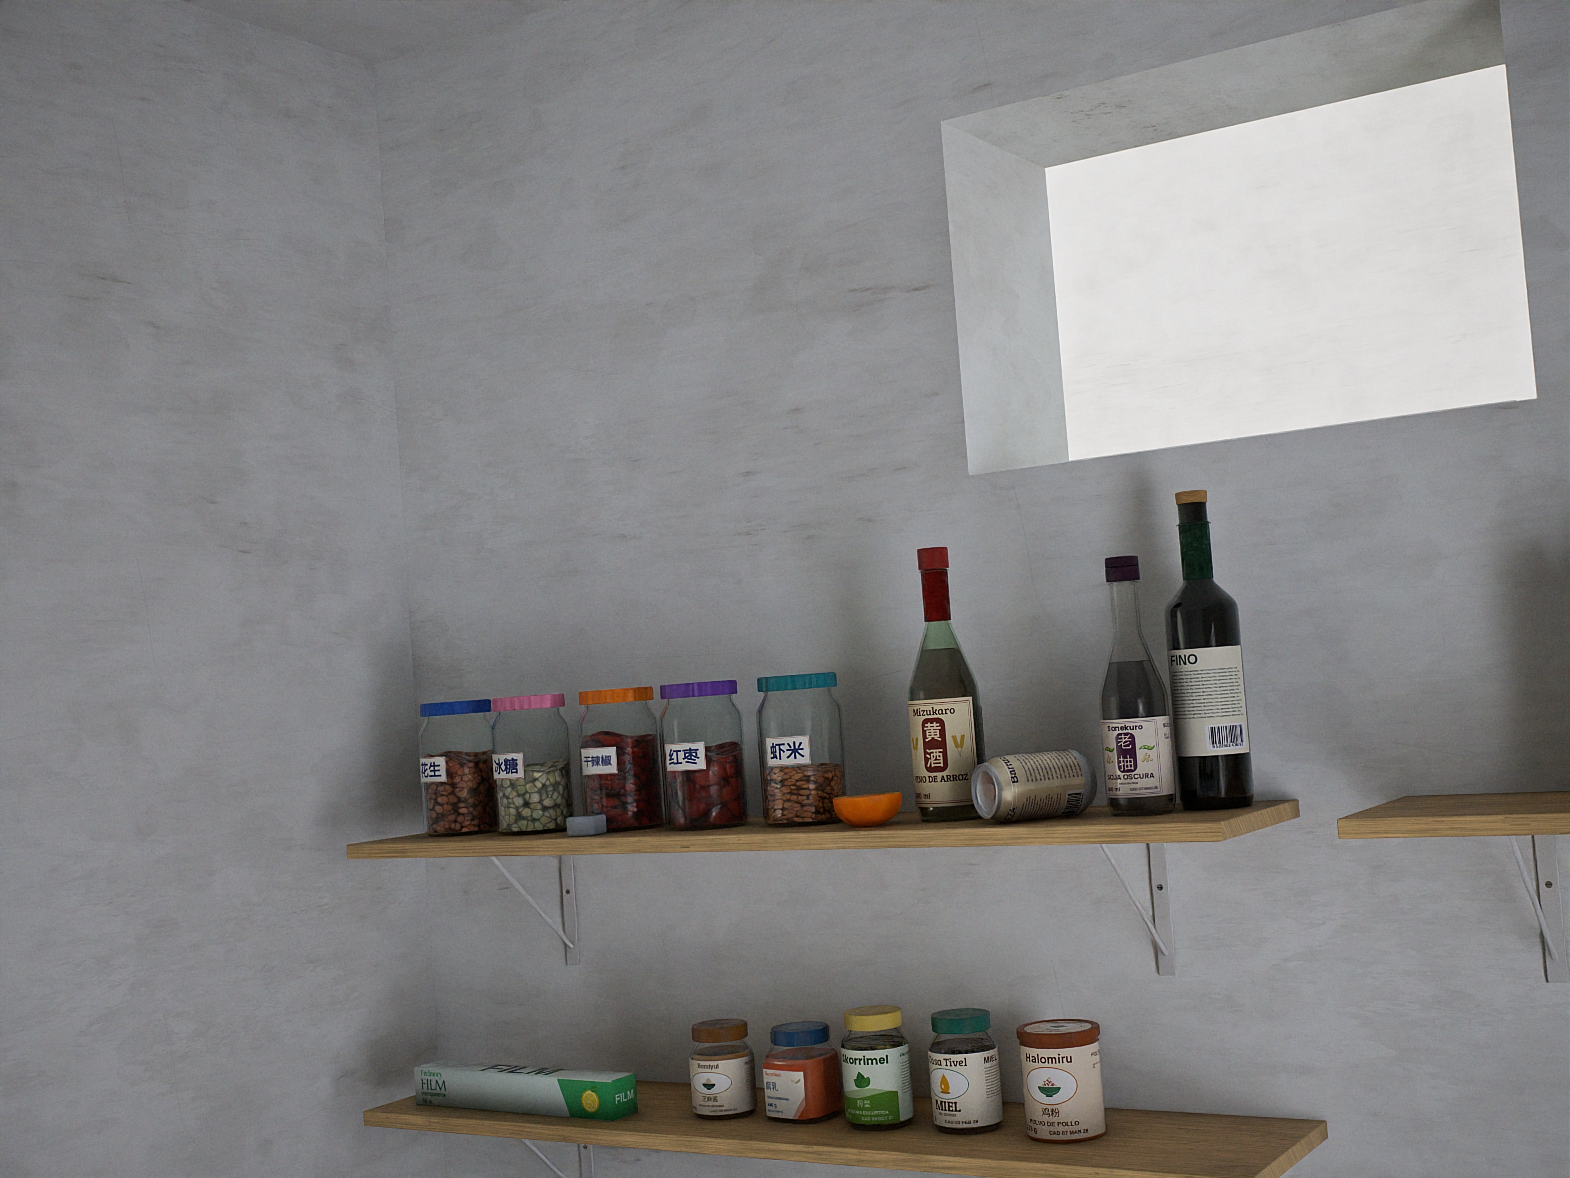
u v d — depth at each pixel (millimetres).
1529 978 1816
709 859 2322
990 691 2120
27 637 2083
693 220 2336
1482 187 4608
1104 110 2160
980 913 2126
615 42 2401
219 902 2271
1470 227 4623
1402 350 4709
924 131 2166
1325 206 4811
